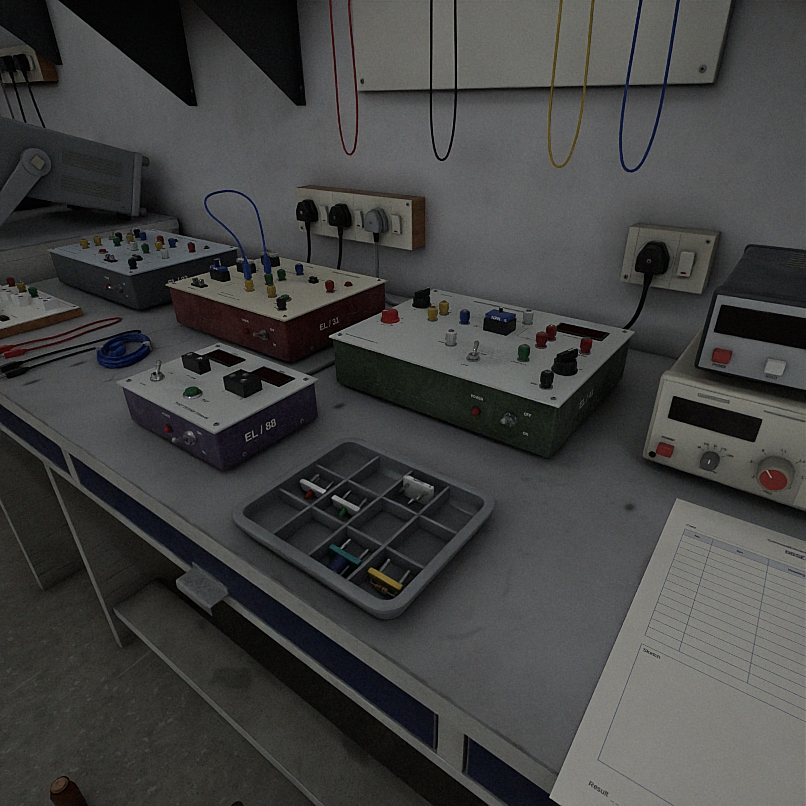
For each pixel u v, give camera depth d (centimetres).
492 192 84.0
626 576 42.0
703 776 29.6
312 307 75.7
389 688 42.0
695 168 66.9
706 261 67.3
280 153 107.6
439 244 93.6
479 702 33.5
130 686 113.1
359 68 87.4
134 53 105.2
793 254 53.7
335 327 80.3
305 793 85.6
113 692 112.0
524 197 81.3
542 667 35.5
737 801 28.6
